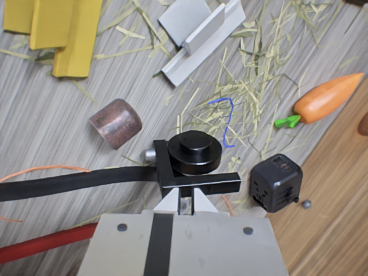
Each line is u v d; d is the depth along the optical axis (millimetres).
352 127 549
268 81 429
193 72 357
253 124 460
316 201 565
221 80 384
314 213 563
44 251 380
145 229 202
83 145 332
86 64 279
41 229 361
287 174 490
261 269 175
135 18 291
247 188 542
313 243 555
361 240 528
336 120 569
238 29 358
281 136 513
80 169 343
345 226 548
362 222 532
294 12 388
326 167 565
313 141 574
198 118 394
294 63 437
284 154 546
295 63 438
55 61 262
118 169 367
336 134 564
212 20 286
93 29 267
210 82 376
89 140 333
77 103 305
